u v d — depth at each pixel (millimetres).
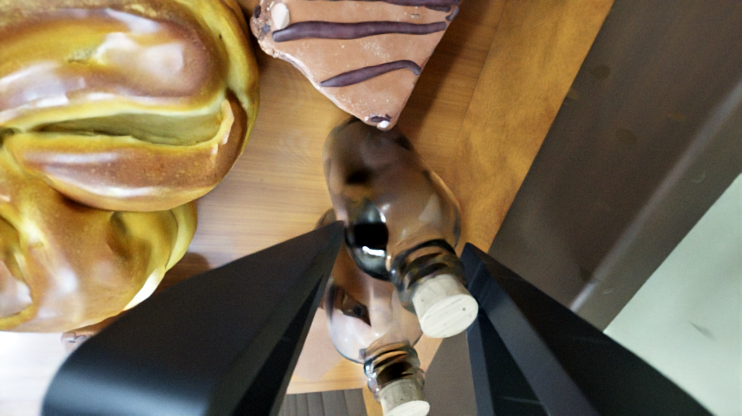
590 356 63
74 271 115
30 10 84
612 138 97
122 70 96
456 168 174
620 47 96
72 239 110
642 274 102
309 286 85
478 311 98
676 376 96
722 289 88
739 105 74
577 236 106
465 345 155
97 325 165
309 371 213
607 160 98
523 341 73
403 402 111
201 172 115
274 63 140
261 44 113
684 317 95
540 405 84
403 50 122
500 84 146
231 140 117
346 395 382
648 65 89
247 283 68
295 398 712
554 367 62
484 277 96
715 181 85
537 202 121
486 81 154
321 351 205
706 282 91
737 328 85
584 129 105
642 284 105
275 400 79
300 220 184
